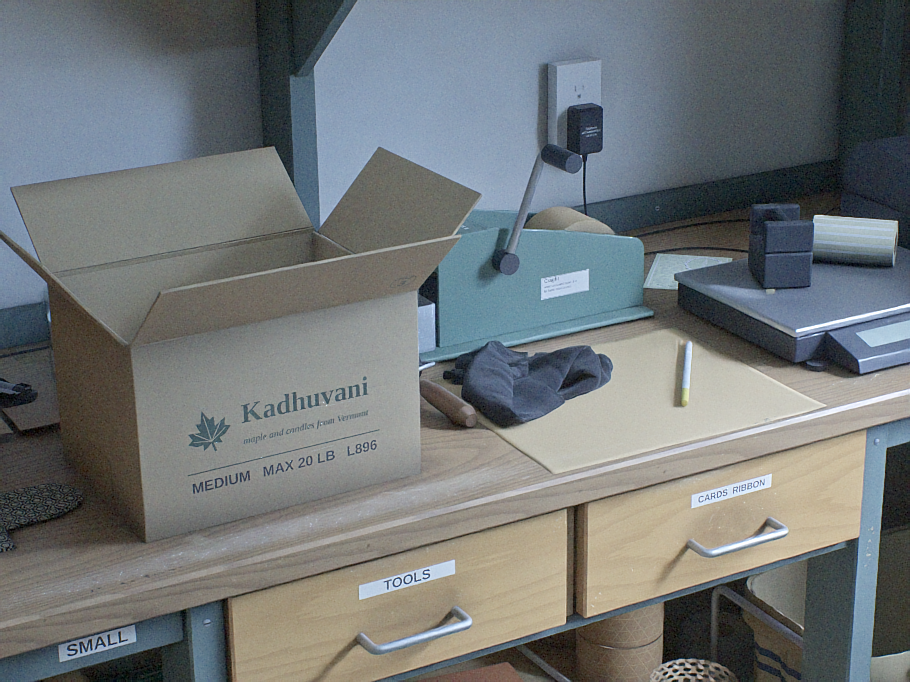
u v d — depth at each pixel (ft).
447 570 6.367
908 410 7.174
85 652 5.841
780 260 7.664
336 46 8.074
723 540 6.961
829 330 7.395
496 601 6.516
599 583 6.725
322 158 8.206
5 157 7.507
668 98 9.025
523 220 7.463
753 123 9.329
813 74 9.421
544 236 7.610
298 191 7.800
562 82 8.596
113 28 7.563
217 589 5.892
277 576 5.988
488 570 6.456
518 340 7.607
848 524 7.263
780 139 9.445
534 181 7.434
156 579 5.806
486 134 8.582
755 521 7.012
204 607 5.967
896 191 8.326
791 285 7.706
